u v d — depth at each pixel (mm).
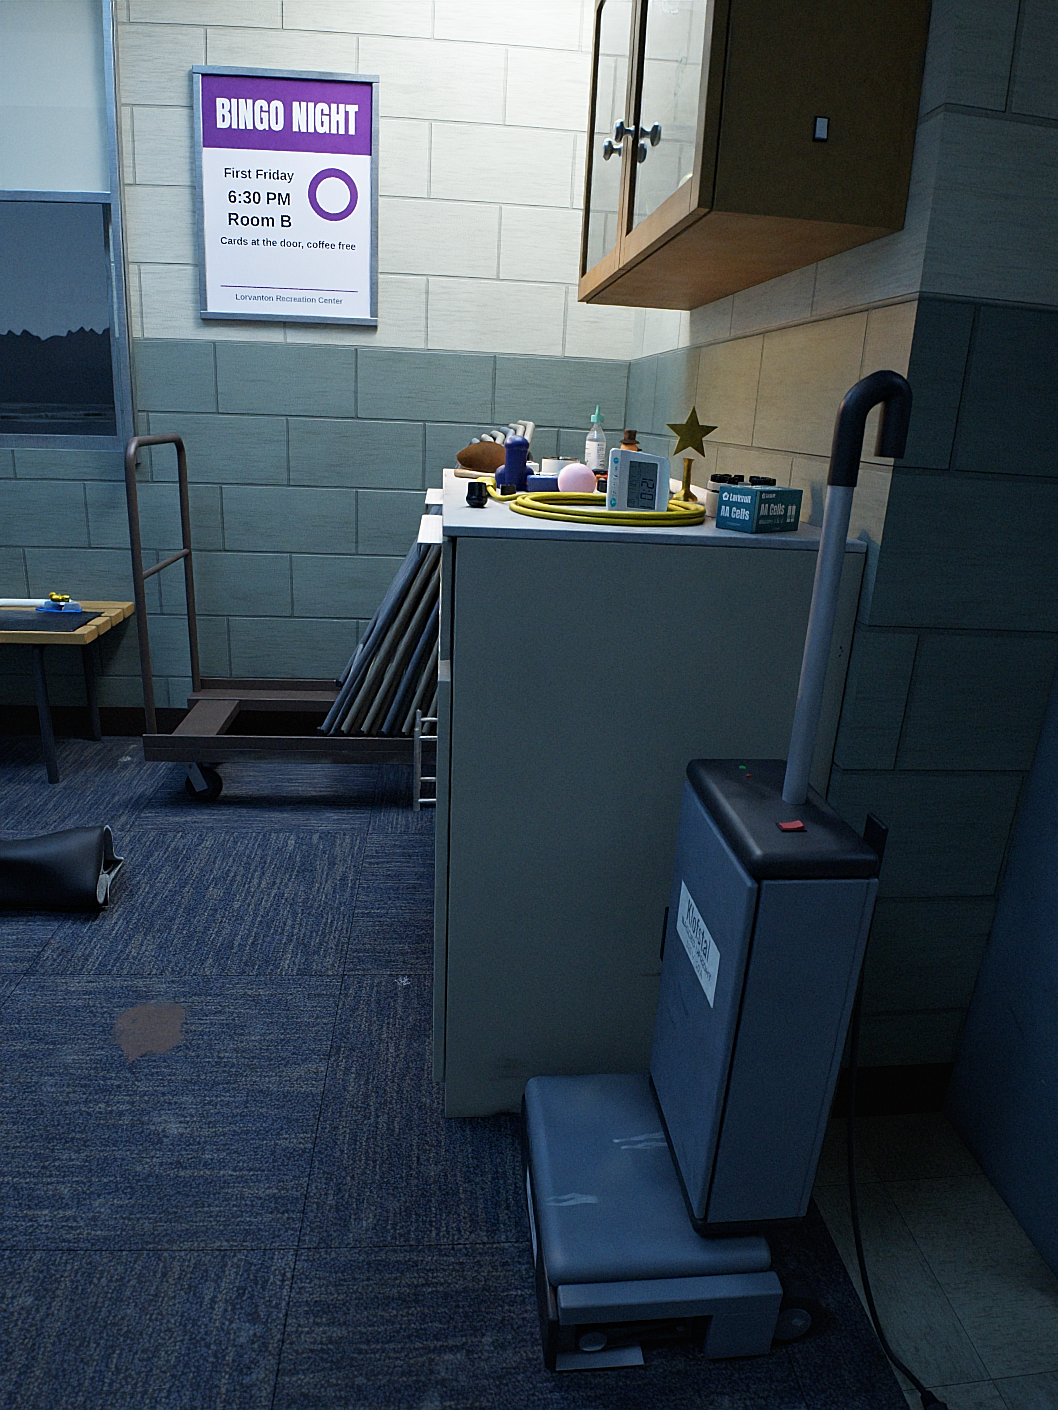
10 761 2595
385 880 2061
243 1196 1207
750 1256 1002
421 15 2274
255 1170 1251
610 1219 1039
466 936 1267
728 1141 955
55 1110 1330
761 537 1122
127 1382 949
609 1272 981
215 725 2481
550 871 1245
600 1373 996
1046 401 1065
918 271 1011
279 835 2246
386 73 2312
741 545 1120
